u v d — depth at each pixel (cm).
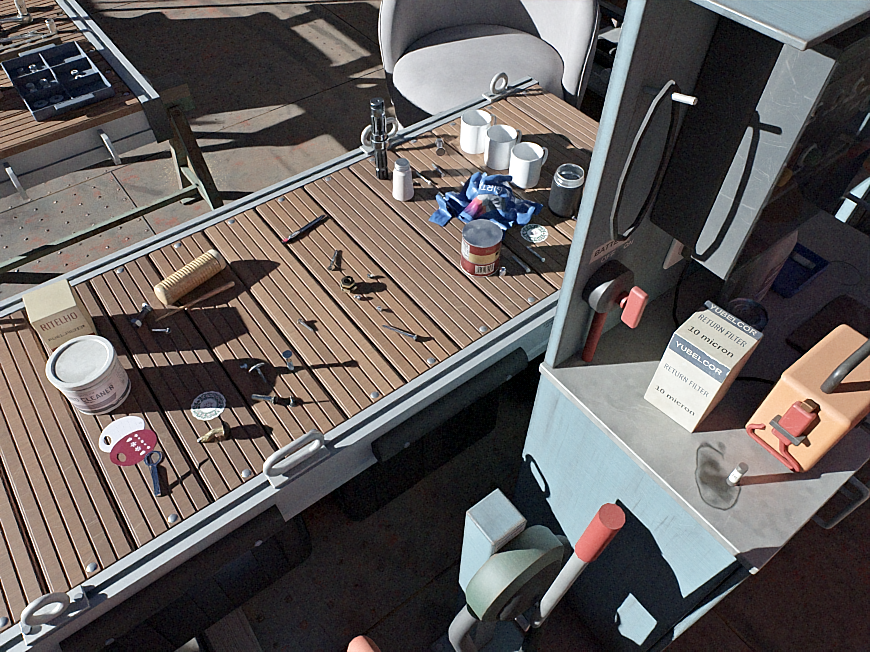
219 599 145.8
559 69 257.7
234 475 120.8
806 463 95.1
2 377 134.8
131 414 129.1
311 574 168.5
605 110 73.0
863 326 115.2
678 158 85.2
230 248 159.4
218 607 148.1
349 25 359.2
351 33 353.4
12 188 168.3
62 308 130.4
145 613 110.8
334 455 123.5
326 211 169.5
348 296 149.4
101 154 177.1
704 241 87.8
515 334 142.2
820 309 118.7
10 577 108.8
